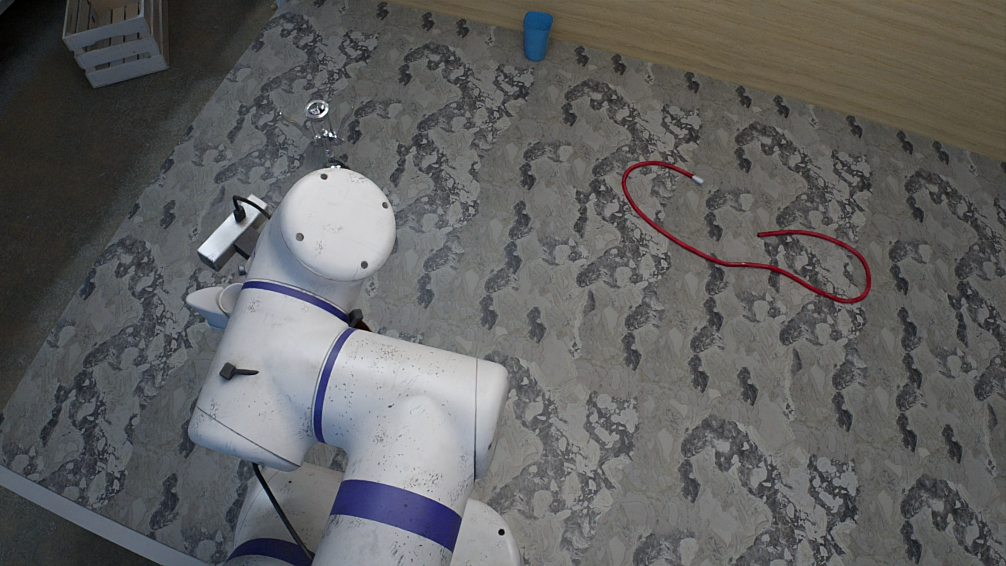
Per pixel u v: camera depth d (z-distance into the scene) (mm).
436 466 468
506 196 1307
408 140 1375
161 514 987
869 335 1171
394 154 1355
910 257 1258
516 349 1145
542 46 1454
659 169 1351
